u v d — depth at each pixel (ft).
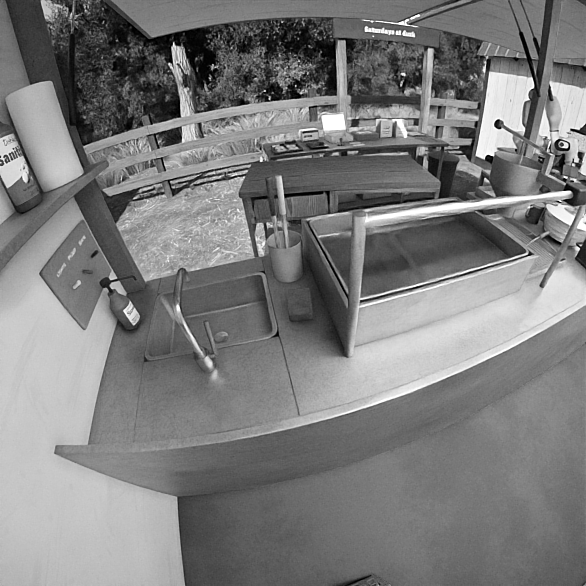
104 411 1.701
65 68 18.074
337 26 7.160
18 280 1.240
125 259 2.548
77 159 1.539
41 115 1.148
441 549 1.789
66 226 1.849
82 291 1.923
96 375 1.884
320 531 2.123
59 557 0.748
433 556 1.749
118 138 10.382
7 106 1.007
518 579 1.314
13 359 1.070
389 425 1.860
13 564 0.506
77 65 16.222
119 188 11.884
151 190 14.513
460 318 2.223
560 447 2.271
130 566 1.192
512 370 2.081
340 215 2.789
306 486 2.526
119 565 1.107
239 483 2.219
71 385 1.537
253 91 21.661
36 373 1.229
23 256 1.311
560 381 2.971
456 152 16.964
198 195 12.815
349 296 1.619
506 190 2.150
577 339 2.699
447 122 13.743
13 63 1.044
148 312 2.549
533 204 3.286
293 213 4.477
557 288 2.351
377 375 1.898
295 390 1.859
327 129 8.343
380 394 1.462
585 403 2.593
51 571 0.651
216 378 1.960
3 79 0.991
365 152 16.312
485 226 2.648
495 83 11.066
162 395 1.840
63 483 1.082
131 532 1.431
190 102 16.931
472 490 2.211
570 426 2.429
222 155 18.815
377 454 2.707
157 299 2.690
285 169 4.904
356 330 1.969
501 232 2.434
